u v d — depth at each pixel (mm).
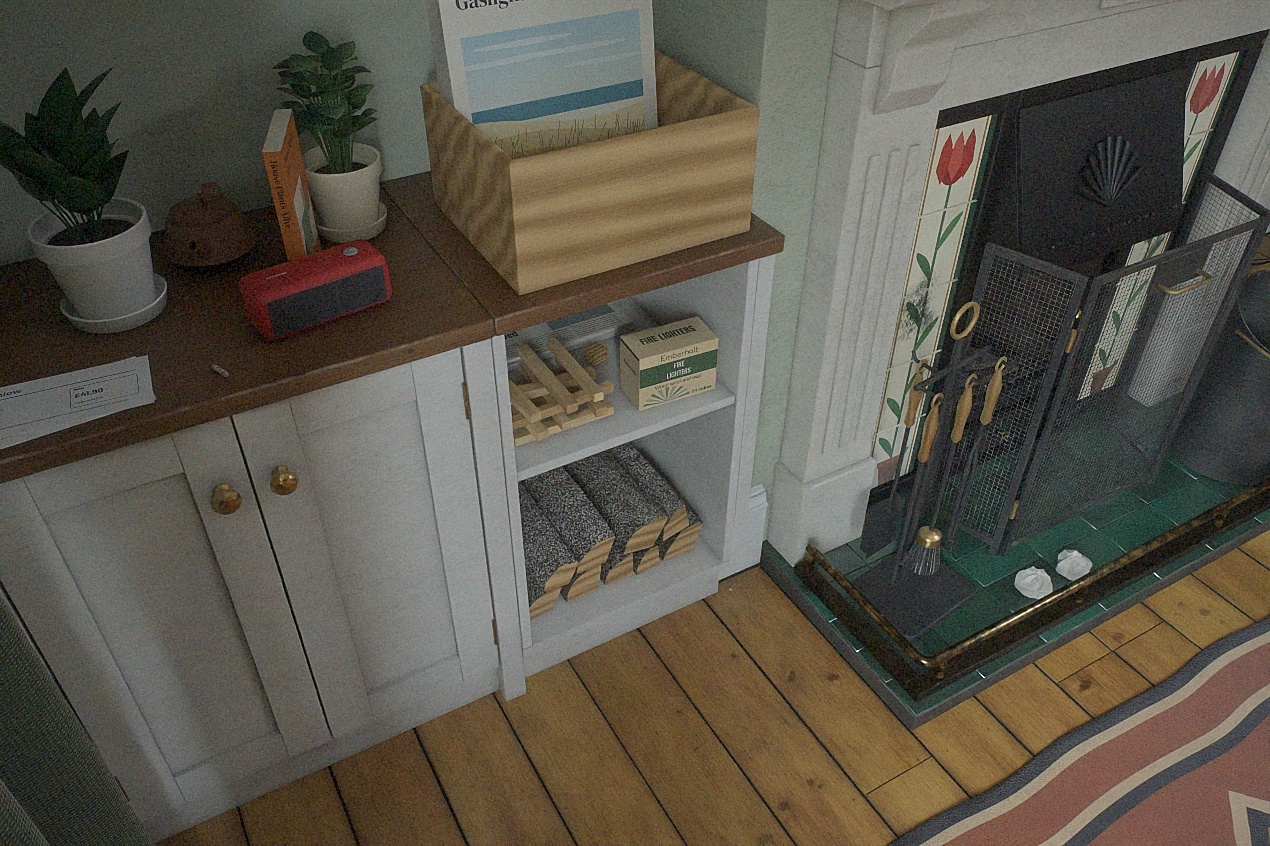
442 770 1616
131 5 1249
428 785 1595
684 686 1746
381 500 1338
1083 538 1977
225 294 1278
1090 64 1567
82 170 1108
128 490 1141
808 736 1668
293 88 1306
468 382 1292
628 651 1805
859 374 1692
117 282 1175
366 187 1349
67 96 1125
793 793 1587
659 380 1527
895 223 1533
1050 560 1930
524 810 1562
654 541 1768
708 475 1754
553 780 1603
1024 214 1660
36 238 1170
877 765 1626
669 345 1514
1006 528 2001
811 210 1535
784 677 1762
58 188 1084
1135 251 2036
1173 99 1762
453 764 1625
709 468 1742
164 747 1388
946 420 1866
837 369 1656
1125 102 1707
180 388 1121
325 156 1340
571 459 1473
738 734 1671
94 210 1127
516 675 1690
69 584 1161
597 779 1604
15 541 1097
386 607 1455
